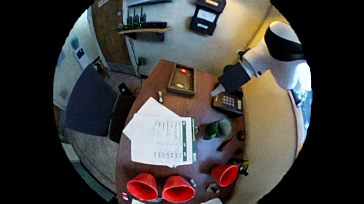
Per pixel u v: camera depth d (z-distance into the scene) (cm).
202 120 33.4
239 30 33.6
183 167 21.3
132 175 13.8
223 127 28.4
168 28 44.1
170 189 12.8
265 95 26.2
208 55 67.8
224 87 20.1
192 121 32.1
